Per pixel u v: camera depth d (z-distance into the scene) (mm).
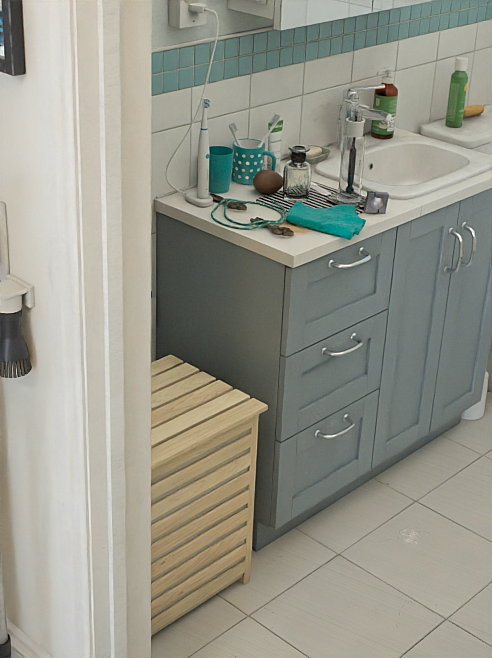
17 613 2318
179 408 2482
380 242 2670
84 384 1868
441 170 3111
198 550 2556
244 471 2581
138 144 1763
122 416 1940
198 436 2383
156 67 2553
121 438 1958
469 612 2686
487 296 3169
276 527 2773
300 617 2647
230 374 2705
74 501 1988
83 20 1602
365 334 2764
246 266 2546
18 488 2147
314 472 2829
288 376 2583
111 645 2160
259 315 2566
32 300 1892
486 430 3423
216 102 2735
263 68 2816
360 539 2925
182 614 2599
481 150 3350
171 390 2550
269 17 2574
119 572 2085
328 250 2505
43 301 1880
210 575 2617
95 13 1613
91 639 2122
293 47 2871
